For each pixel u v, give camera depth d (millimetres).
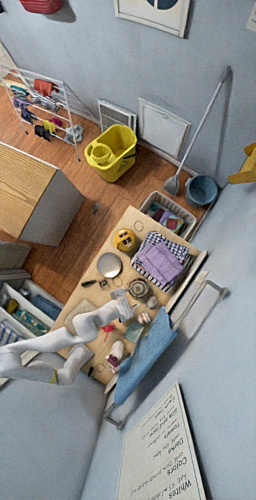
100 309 738
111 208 2143
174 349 766
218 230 1235
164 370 717
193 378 511
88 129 2170
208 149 1535
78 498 484
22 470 485
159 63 983
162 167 2108
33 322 1580
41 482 479
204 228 1712
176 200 2096
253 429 245
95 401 1055
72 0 736
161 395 602
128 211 1227
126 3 662
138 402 717
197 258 1174
